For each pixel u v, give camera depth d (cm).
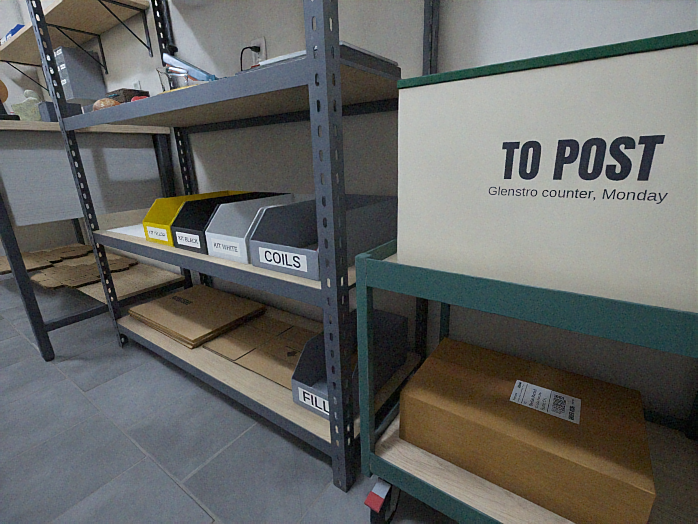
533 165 42.7
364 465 68.7
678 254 37.1
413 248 55.5
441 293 48.8
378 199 101.0
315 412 86.8
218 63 131.0
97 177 143.4
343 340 68.3
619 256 40.2
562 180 41.4
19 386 121.7
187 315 135.9
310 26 52.3
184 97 75.2
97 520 75.0
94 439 97.2
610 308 37.5
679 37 32.8
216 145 144.7
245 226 100.7
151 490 81.4
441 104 47.2
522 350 92.7
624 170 37.8
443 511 59.7
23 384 122.7
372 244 85.9
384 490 67.8
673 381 75.2
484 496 60.6
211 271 87.8
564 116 39.7
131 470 86.9
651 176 36.7
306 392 86.7
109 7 145.0
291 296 72.1
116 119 95.5
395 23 89.2
